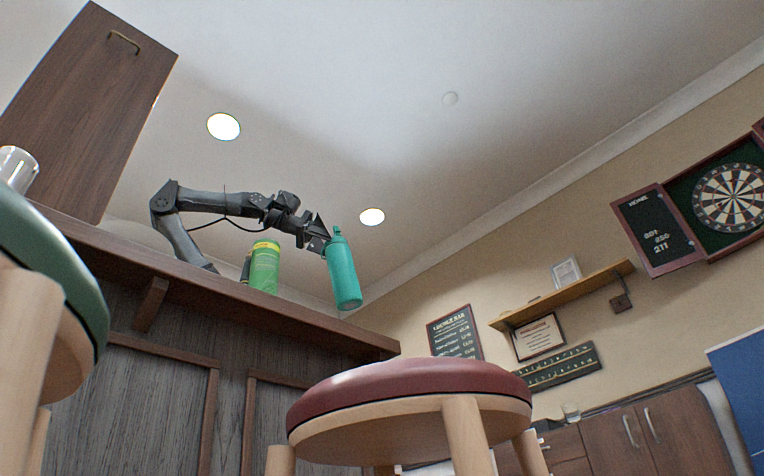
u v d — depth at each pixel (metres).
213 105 2.132
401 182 2.718
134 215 2.724
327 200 2.791
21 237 0.198
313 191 2.711
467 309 2.953
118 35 1.198
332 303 3.921
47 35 1.693
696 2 1.825
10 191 0.203
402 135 2.412
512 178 2.782
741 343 1.637
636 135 2.478
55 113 1.023
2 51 1.694
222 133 2.278
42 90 1.011
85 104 1.095
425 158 2.570
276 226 1.169
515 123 2.410
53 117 1.017
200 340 0.761
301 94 2.137
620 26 1.943
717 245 1.930
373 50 1.979
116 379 0.617
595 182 2.600
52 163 0.984
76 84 1.090
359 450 0.554
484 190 2.853
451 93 2.205
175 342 0.723
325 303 3.884
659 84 2.236
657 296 2.080
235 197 1.148
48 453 0.498
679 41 2.012
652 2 1.836
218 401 0.728
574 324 2.363
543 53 2.054
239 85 2.057
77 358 0.257
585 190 2.634
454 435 0.386
